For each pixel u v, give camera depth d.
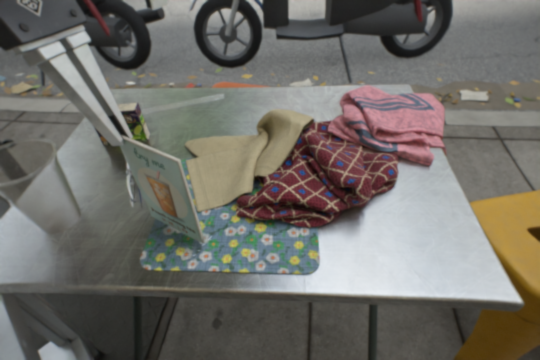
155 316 0.957
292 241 0.453
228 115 0.694
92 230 0.489
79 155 0.620
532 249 0.682
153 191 0.429
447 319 0.909
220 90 0.773
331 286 0.406
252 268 0.426
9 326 0.472
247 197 0.490
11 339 0.460
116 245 0.467
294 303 0.963
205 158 0.584
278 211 0.474
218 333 0.915
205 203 0.509
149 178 0.410
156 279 0.425
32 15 0.302
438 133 0.597
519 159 1.353
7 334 0.465
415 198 0.501
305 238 0.455
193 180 0.548
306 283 0.410
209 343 0.897
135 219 0.500
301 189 0.471
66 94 0.347
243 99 0.738
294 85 2.123
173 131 0.662
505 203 0.769
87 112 0.358
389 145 0.570
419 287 0.399
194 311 0.963
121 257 0.452
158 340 0.909
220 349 0.884
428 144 0.577
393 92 0.725
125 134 0.386
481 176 1.295
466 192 1.240
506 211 0.753
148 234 0.478
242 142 0.609
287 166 0.533
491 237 0.704
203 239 0.446
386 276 0.412
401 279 0.408
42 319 0.701
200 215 0.495
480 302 0.386
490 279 0.402
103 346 0.904
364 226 0.468
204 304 0.976
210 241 0.460
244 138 0.615
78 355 0.759
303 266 0.424
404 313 0.927
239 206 0.500
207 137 0.642
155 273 0.431
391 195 0.508
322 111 0.687
